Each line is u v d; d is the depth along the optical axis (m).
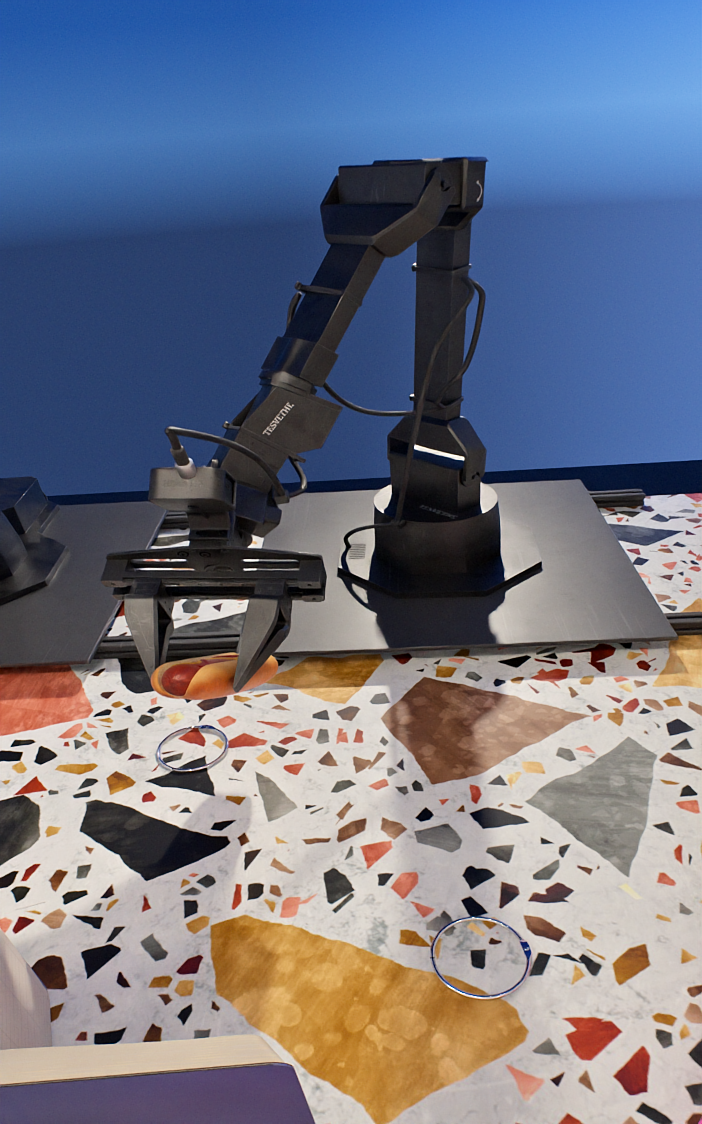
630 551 0.884
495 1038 0.423
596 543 0.858
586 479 3.039
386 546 0.818
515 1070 0.408
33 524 0.980
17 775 0.627
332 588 0.810
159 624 0.568
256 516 0.576
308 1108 0.269
